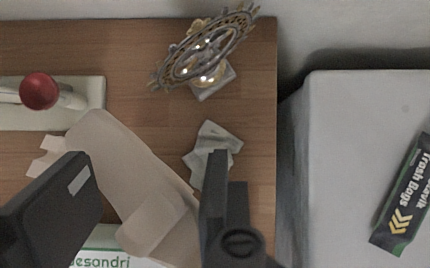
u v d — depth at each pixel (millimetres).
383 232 413
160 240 94
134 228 92
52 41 416
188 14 401
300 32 462
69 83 401
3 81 367
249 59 399
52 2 371
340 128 453
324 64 646
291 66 666
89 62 412
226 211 81
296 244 559
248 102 398
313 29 449
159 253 93
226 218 79
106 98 410
